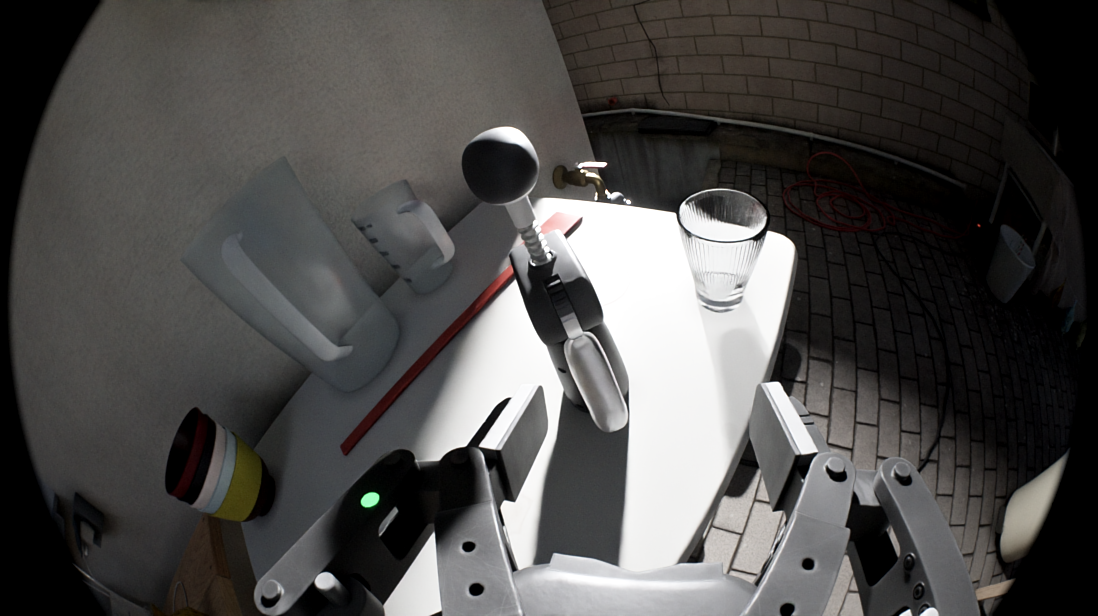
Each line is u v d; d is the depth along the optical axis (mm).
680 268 303
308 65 285
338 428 307
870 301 849
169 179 190
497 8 458
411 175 470
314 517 233
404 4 340
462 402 282
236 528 309
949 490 318
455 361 319
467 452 78
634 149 2152
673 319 267
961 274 647
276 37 229
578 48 2001
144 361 195
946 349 560
